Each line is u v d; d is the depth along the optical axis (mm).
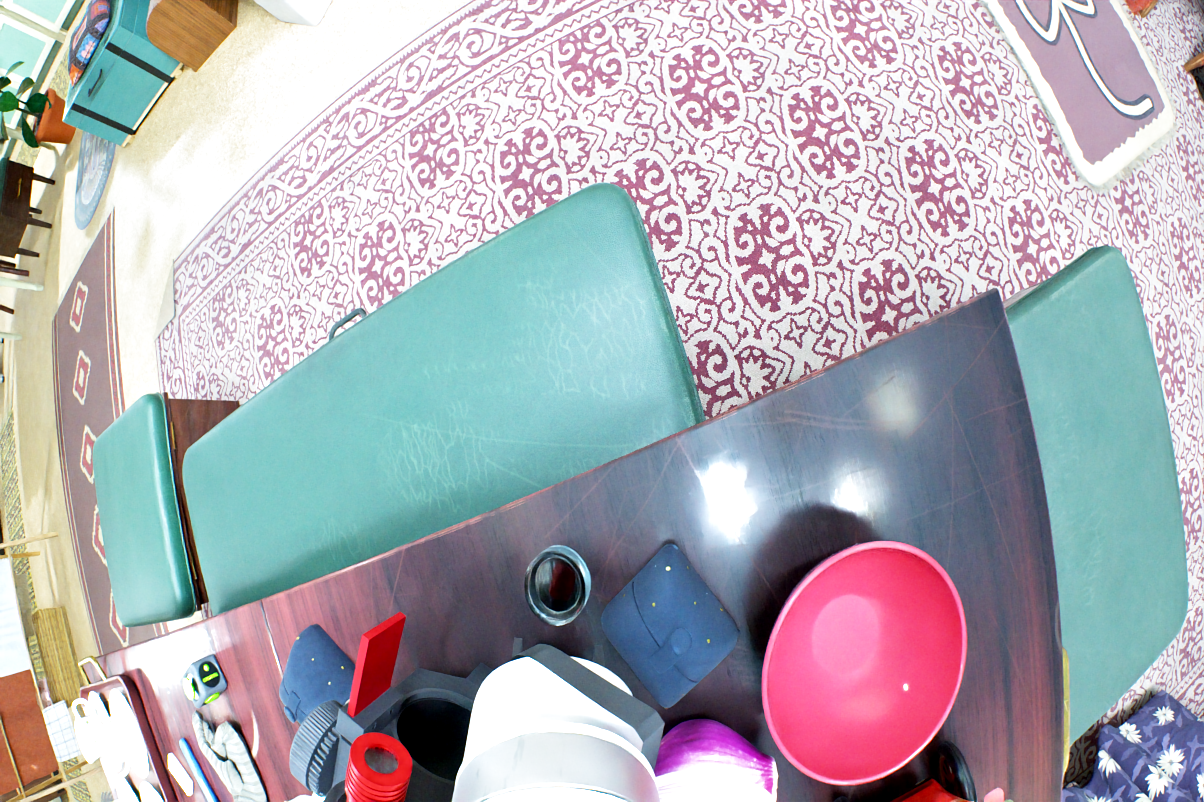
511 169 944
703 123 853
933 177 746
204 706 398
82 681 1532
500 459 497
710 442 281
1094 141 626
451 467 511
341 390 550
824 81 794
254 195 1130
